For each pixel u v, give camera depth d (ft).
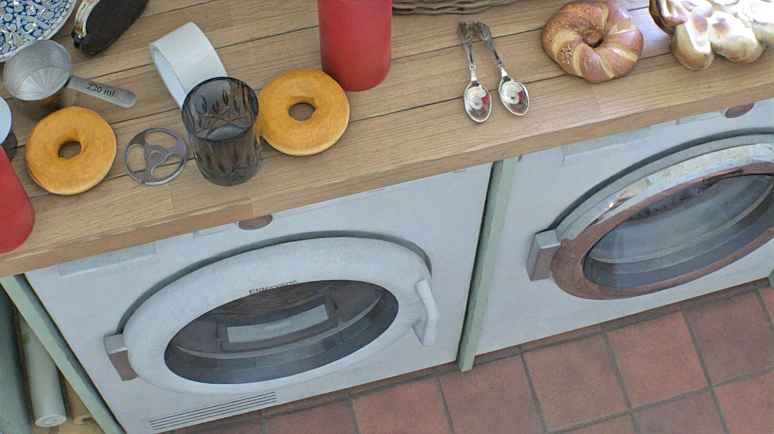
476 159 4.359
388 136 4.312
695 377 7.040
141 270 4.952
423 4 4.445
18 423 6.201
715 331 7.167
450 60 4.454
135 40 4.501
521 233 5.628
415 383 7.039
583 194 5.491
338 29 4.059
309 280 5.084
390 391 7.018
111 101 4.188
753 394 6.987
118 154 4.285
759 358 7.087
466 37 4.467
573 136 4.394
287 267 4.999
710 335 7.156
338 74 4.314
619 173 5.394
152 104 4.375
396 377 7.055
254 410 6.967
